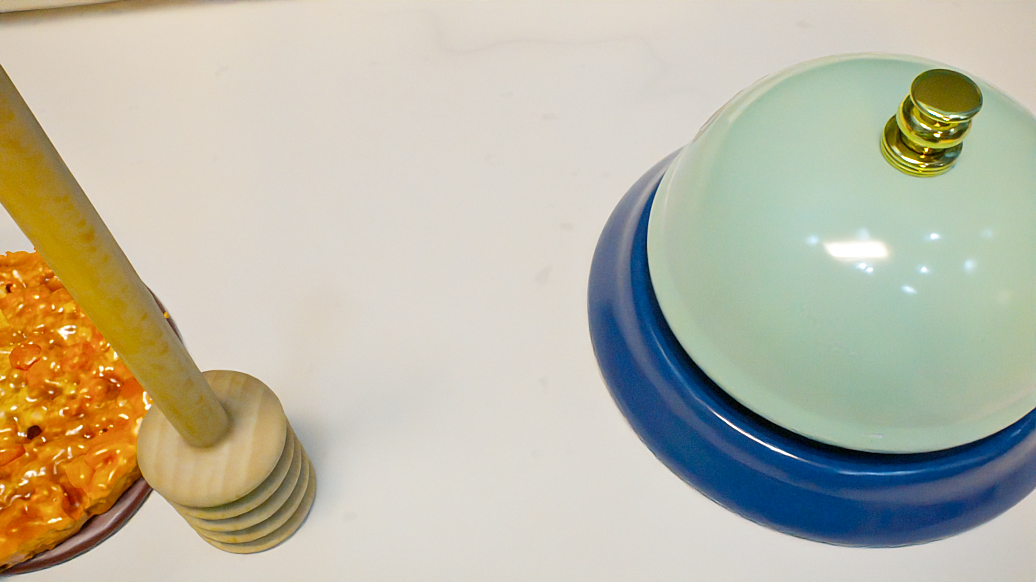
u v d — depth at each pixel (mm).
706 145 147
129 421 155
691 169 148
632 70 203
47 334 164
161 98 200
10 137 79
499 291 176
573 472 158
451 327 172
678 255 146
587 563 151
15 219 88
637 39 207
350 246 181
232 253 181
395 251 181
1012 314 128
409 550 152
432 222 184
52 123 197
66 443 153
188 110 199
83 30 211
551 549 152
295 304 175
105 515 153
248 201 187
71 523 148
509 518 155
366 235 182
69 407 156
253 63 205
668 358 154
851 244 128
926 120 125
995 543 151
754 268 134
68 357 161
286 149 193
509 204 186
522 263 179
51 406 156
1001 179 131
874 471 144
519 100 199
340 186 188
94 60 206
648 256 156
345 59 205
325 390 166
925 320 127
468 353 170
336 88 201
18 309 166
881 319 127
